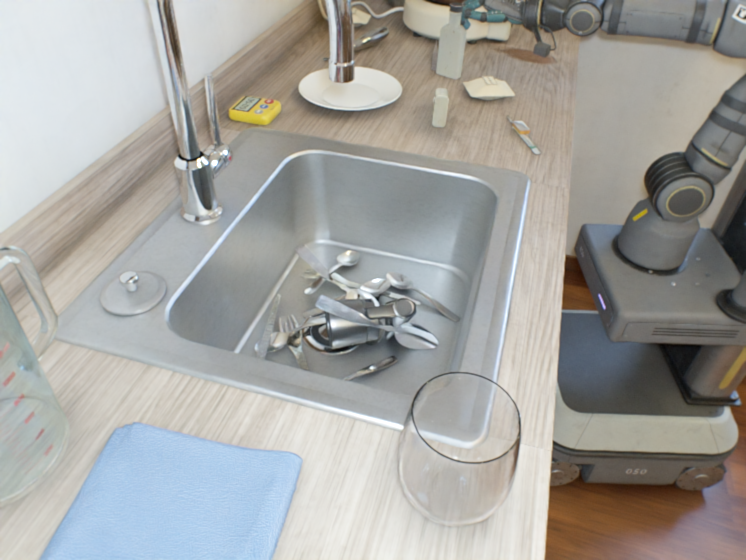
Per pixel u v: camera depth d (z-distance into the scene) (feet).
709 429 4.268
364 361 2.559
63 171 2.292
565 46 4.114
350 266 3.042
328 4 1.724
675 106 5.343
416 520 1.485
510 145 2.995
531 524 1.487
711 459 4.307
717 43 3.078
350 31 1.771
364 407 1.726
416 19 4.053
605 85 5.399
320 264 2.897
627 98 5.417
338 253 3.119
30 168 2.132
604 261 3.851
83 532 1.398
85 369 1.815
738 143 3.268
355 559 1.407
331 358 2.566
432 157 2.850
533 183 2.724
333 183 2.963
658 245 3.660
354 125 3.105
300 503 1.509
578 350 4.739
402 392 2.439
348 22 1.751
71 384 1.770
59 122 2.220
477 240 2.857
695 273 3.788
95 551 1.369
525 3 3.378
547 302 2.114
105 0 2.318
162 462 1.547
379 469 1.589
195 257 2.228
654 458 4.307
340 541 1.438
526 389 1.812
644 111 5.448
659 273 3.768
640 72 5.245
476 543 1.446
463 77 3.639
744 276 3.414
